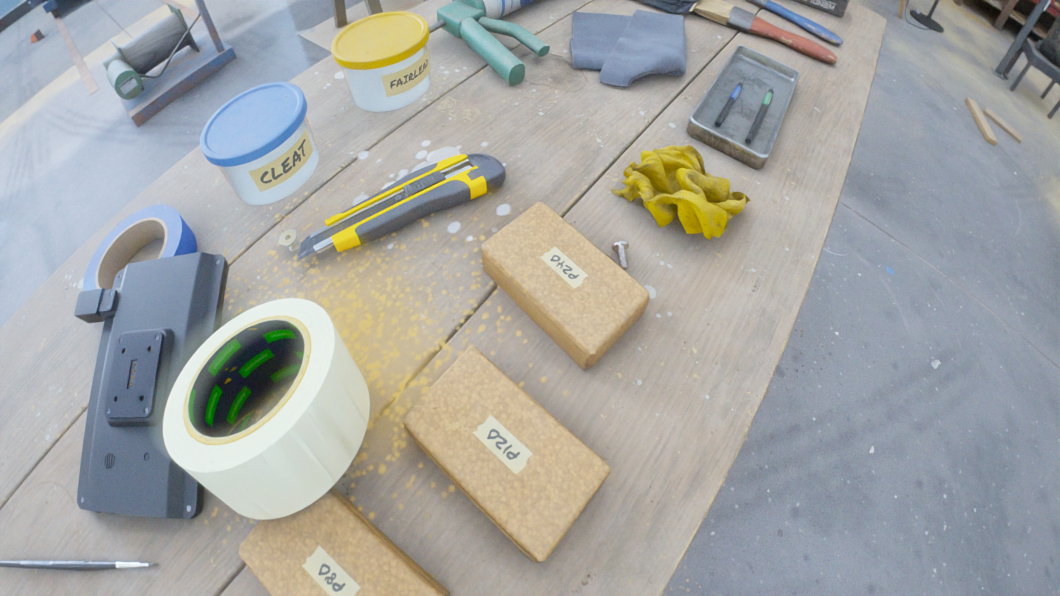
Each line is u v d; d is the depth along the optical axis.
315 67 0.496
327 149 0.410
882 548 0.893
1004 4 2.715
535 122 0.421
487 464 0.233
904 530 0.908
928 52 2.313
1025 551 0.819
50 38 2.996
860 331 1.216
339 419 0.219
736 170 0.386
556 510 0.220
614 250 0.334
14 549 0.209
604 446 0.262
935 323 1.222
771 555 0.916
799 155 0.401
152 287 0.278
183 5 2.759
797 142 0.411
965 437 1.016
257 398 0.268
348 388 0.230
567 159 0.392
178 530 0.231
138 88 1.810
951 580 0.823
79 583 0.206
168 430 0.198
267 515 0.208
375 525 0.239
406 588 0.200
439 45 0.507
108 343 0.267
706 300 0.314
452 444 0.239
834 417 1.081
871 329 1.218
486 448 0.237
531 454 0.235
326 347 0.223
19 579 0.199
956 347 1.172
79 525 0.225
